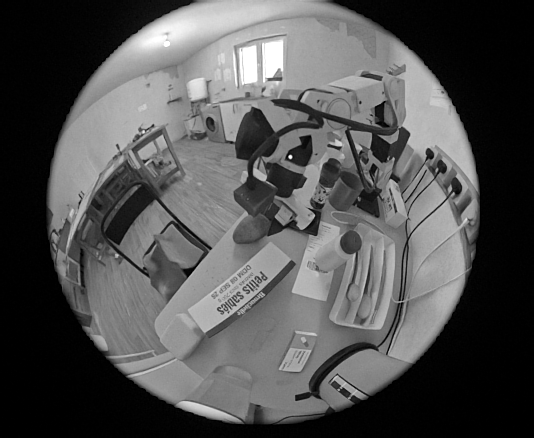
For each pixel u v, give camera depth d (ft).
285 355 0.365
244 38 2.193
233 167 5.512
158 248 1.632
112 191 4.941
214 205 4.165
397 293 0.471
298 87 4.044
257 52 3.080
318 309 0.584
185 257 1.592
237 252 0.858
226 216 3.879
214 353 0.380
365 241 0.805
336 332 0.447
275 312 0.599
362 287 0.547
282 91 0.414
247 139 0.413
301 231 0.936
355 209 1.060
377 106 0.370
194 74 5.177
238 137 0.481
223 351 0.402
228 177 5.069
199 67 4.523
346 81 0.299
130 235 3.287
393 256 0.605
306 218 0.602
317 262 0.760
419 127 0.576
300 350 0.375
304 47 2.017
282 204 0.687
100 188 1.593
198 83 4.973
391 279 0.503
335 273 0.724
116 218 1.028
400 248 0.726
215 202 4.247
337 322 0.431
